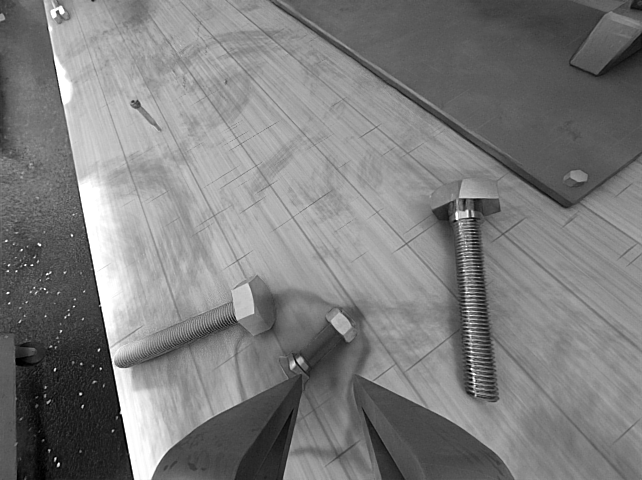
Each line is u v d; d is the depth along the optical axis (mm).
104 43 440
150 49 403
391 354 169
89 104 364
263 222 230
